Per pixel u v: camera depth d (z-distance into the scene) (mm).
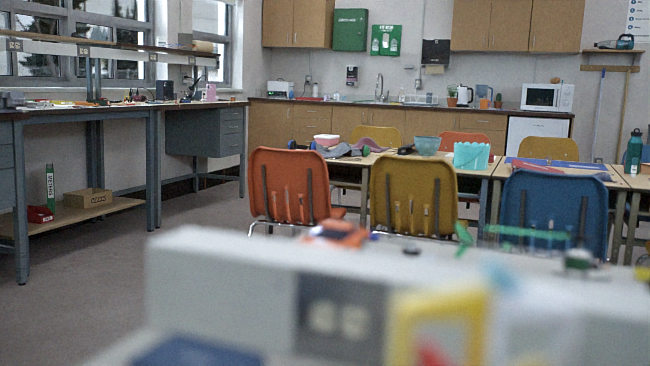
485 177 2843
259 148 2726
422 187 2599
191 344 675
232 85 6560
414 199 2628
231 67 6525
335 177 3371
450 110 5917
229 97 6282
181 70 5378
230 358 645
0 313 2730
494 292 447
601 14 5888
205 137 5121
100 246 3843
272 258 764
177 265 799
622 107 5944
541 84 5669
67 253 3668
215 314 790
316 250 808
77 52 3845
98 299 2945
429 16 6456
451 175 2554
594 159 6102
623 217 2896
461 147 2976
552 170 2989
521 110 5996
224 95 6179
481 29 5995
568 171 3078
